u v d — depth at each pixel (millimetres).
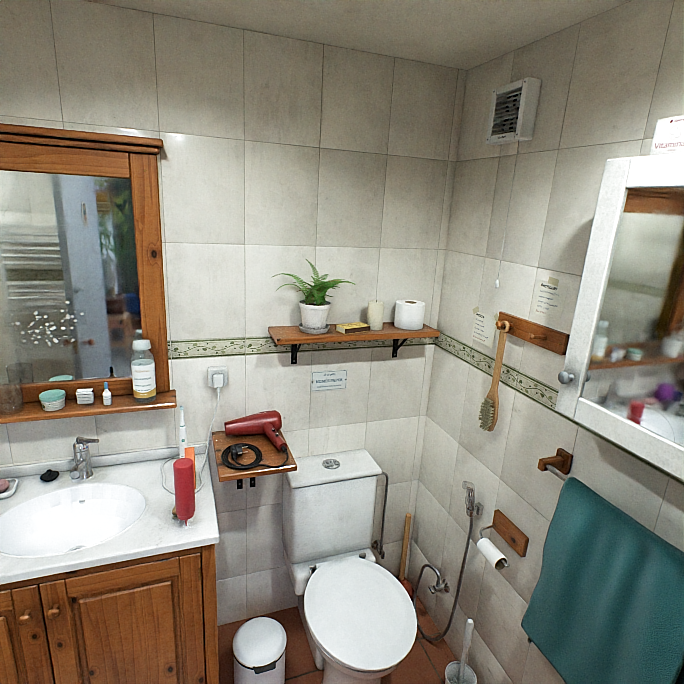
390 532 2121
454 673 1715
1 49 1179
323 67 1452
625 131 1063
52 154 1257
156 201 1376
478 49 1403
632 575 1006
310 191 1549
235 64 1367
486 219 1549
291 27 1314
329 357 1753
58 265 1349
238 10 1217
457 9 1135
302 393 1758
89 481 1480
